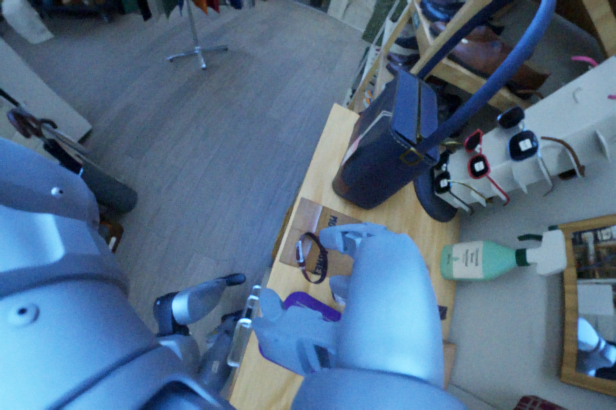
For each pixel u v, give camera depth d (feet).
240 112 4.323
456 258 1.144
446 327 1.162
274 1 6.641
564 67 0.655
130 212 3.009
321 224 1.062
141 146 3.367
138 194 3.142
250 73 4.774
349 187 0.995
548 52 0.761
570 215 0.633
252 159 4.095
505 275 0.956
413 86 0.795
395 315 0.168
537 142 0.565
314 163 1.172
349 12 8.479
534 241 0.826
